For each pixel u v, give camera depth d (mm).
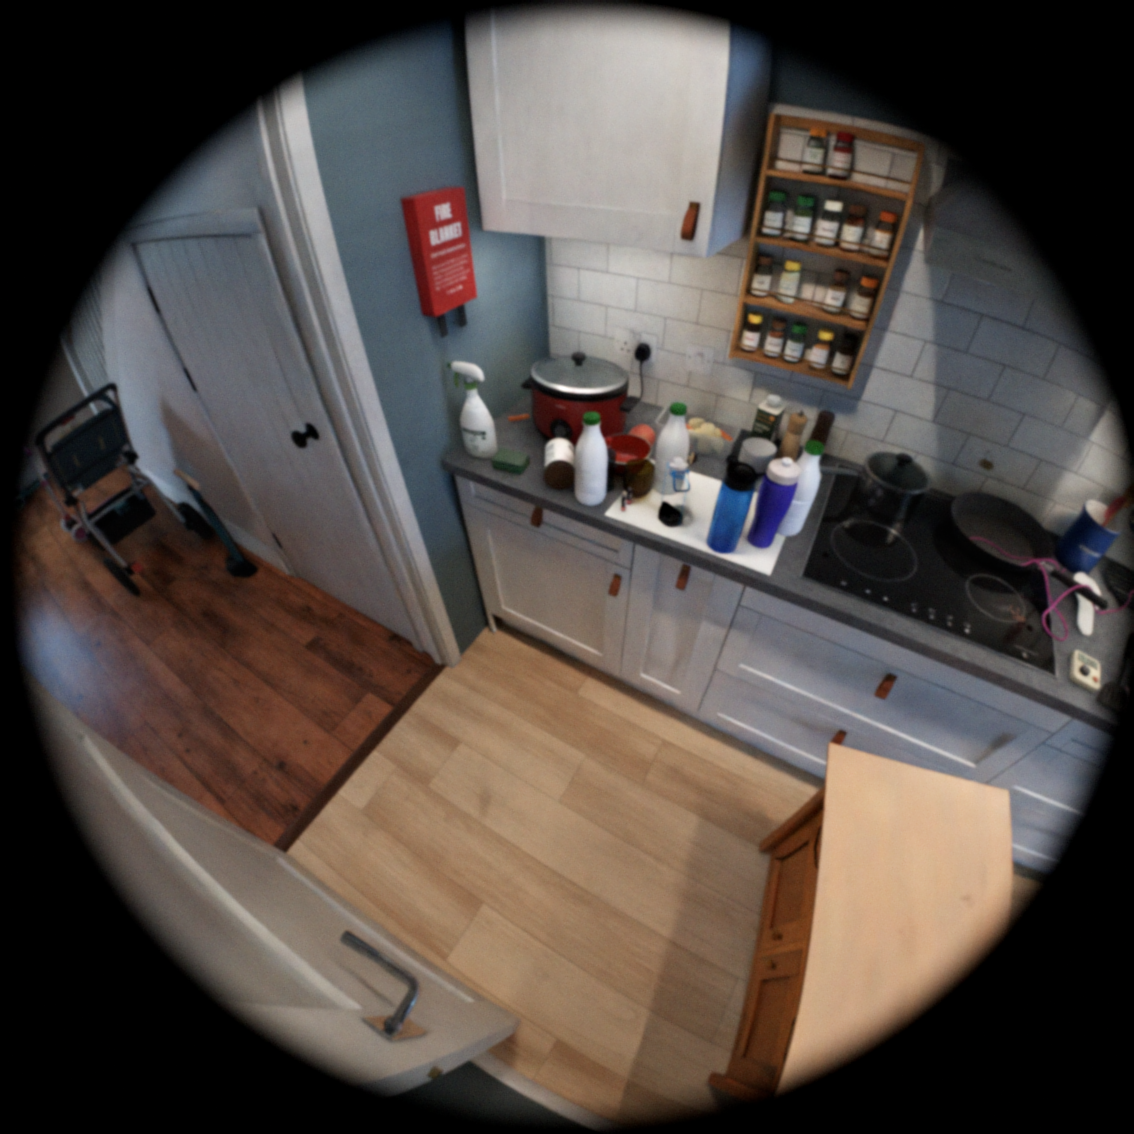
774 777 1679
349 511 1568
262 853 1224
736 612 1269
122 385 2075
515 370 1643
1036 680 902
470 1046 635
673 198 948
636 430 1409
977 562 1127
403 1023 491
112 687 1905
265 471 1736
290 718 1840
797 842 1202
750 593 1200
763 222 1138
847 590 1072
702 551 1168
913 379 1193
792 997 875
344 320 1011
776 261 1187
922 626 1007
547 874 1480
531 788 1668
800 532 1211
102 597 2263
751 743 1754
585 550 1424
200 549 2497
